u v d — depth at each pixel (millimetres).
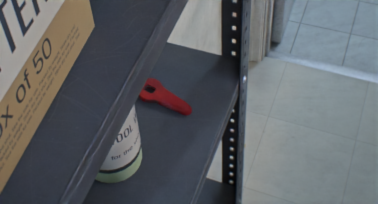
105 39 436
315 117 2177
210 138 746
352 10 2522
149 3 457
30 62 360
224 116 767
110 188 713
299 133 2137
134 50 425
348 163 2036
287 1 2329
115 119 403
